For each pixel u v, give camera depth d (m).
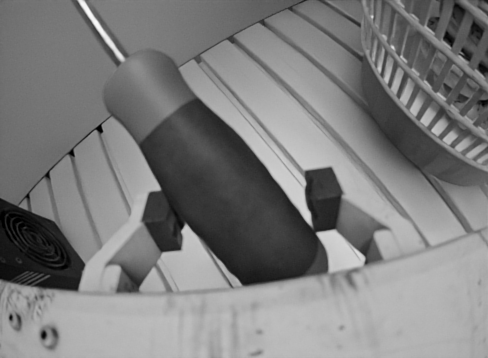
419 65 0.258
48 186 0.280
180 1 0.234
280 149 0.259
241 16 0.296
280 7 0.316
